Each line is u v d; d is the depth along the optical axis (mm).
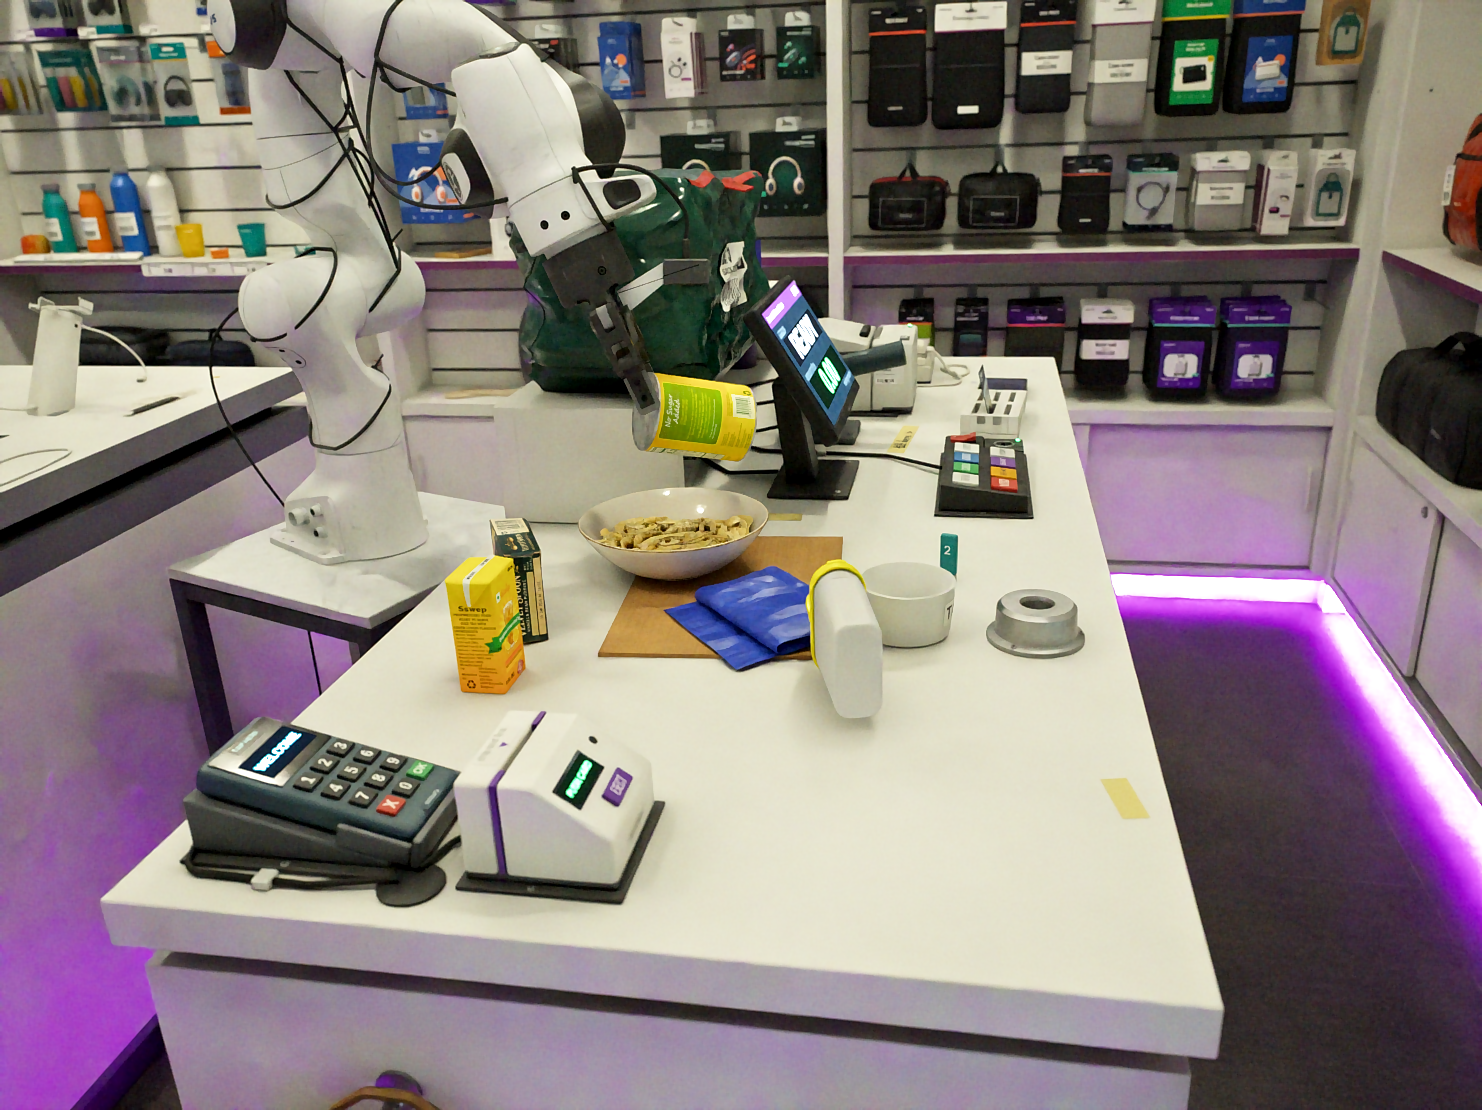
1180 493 3040
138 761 1637
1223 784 2344
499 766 752
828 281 3196
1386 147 2647
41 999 1480
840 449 1640
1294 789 2319
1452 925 1940
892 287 3177
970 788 843
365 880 758
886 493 1457
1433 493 2349
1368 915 1970
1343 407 2865
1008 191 2852
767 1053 720
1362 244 2727
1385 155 2653
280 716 1973
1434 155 2606
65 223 3453
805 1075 721
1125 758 872
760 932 707
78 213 3535
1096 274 3066
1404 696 2630
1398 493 2556
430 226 3341
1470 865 2083
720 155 2914
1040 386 1933
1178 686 2724
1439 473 2414
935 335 3197
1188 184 2949
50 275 3615
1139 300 3070
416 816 780
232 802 790
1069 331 3130
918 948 689
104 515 1557
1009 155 2999
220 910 747
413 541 1611
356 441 1537
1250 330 2875
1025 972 668
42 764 1467
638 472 1354
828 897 735
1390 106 2617
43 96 3409
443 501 1798
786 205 2941
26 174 3507
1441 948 1891
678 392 1120
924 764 875
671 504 1308
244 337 3573
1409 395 2529
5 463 1505
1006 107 2959
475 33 1213
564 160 1059
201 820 786
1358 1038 1723
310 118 1406
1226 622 3030
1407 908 1983
